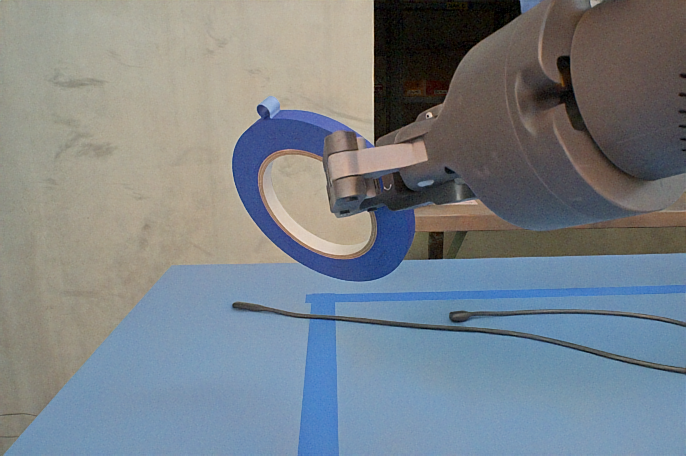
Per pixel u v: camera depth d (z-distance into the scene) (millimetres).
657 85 128
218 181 1158
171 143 1136
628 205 156
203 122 1128
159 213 1169
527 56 152
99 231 1174
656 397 451
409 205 237
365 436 409
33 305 1208
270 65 1106
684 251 1231
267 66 1106
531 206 174
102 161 1139
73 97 1106
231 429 419
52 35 1076
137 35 1083
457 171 186
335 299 689
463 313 612
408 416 434
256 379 494
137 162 1142
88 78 1099
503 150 165
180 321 625
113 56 1091
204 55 1097
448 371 505
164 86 1108
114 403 454
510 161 165
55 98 1106
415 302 676
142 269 1197
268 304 675
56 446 395
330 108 1130
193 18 1079
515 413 435
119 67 1096
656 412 430
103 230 1174
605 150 150
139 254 1189
